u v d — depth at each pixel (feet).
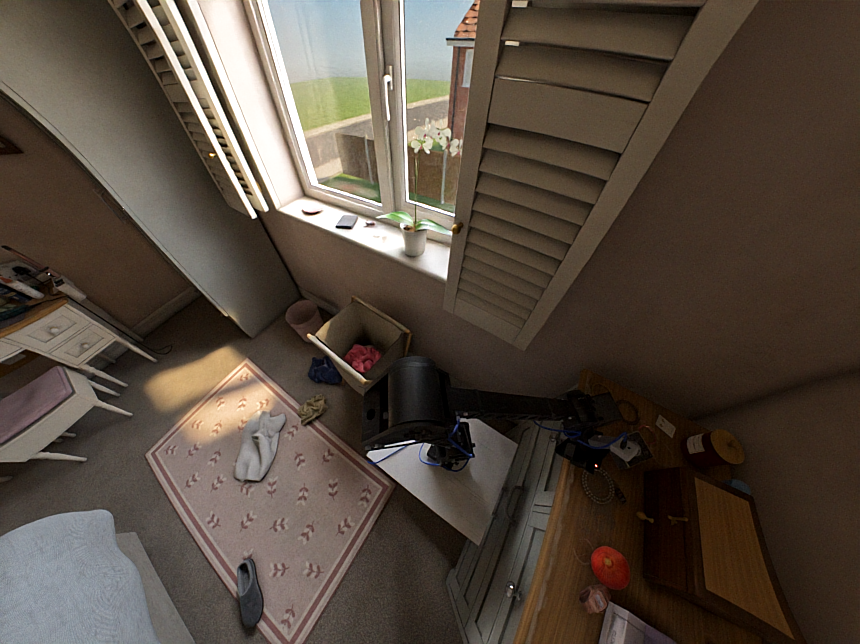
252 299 5.562
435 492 2.120
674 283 1.647
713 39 0.609
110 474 3.900
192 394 5.031
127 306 5.396
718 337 1.685
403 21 1.950
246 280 5.228
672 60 0.690
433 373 0.916
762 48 0.809
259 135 3.271
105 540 2.593
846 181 0.897
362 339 4.880
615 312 2.089
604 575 1.239
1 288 3.219
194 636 2.744
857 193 0.902
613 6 0.785
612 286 1.949
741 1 0.550
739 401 1.893
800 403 1.467
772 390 1.659
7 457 3.060
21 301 3.426
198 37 2.359
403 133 2.709
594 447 1.494
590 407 1.406
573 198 1.247
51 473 3.809
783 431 1.498
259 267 5.382
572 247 1.374
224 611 2.948
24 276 3.623
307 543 3.557
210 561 3.290
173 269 6.066
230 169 3.190
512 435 4.035
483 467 2.252
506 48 0.968
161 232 3.485
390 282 3.866
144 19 1.888
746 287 1.377
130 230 4.883
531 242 1.527
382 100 2.439
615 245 1.725
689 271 1.537
